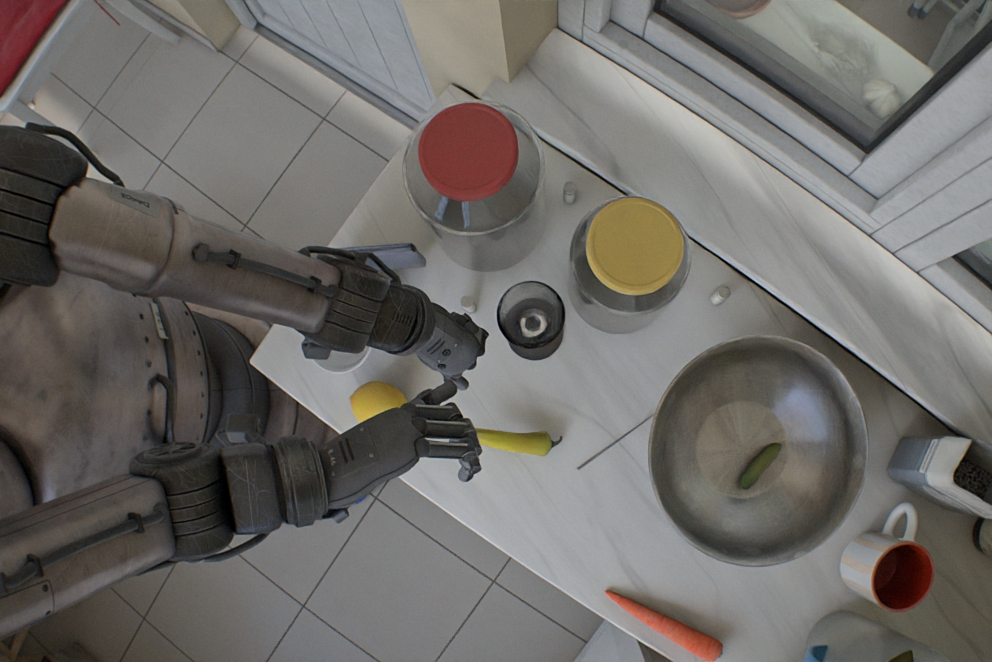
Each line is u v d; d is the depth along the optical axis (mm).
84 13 1498
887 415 950
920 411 951
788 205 868
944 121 622
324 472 533
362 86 1884
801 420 934
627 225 752
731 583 926
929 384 847
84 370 686
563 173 981
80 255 419
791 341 859
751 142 860
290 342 955
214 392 1170
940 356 850
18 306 662
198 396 932
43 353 662
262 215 1851
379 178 979
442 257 968
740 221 865
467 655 1739
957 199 671
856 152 791
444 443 556
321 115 1881
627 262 748
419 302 708
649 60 844
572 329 959
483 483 938
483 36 794
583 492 938
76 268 425
